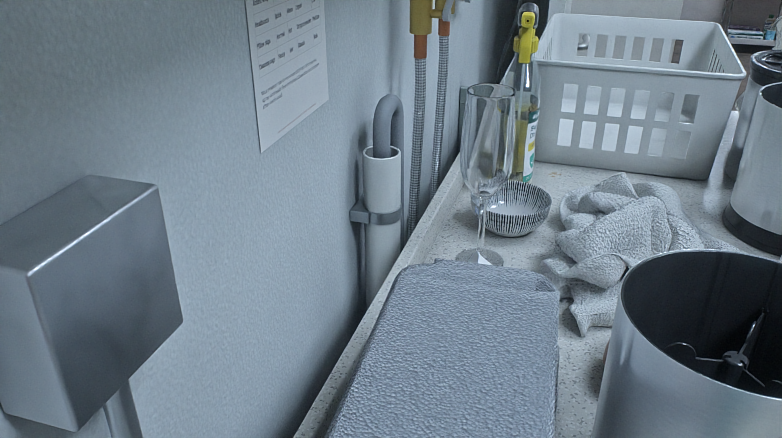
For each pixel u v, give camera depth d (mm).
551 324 482
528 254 829
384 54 904
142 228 373
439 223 868
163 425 512
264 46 578
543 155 1072
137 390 474
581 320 678
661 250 760
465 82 1488
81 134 386
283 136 642
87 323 341
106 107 403
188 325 526
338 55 747
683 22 1233
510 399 413
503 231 846
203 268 536
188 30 471
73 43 371
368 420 398
